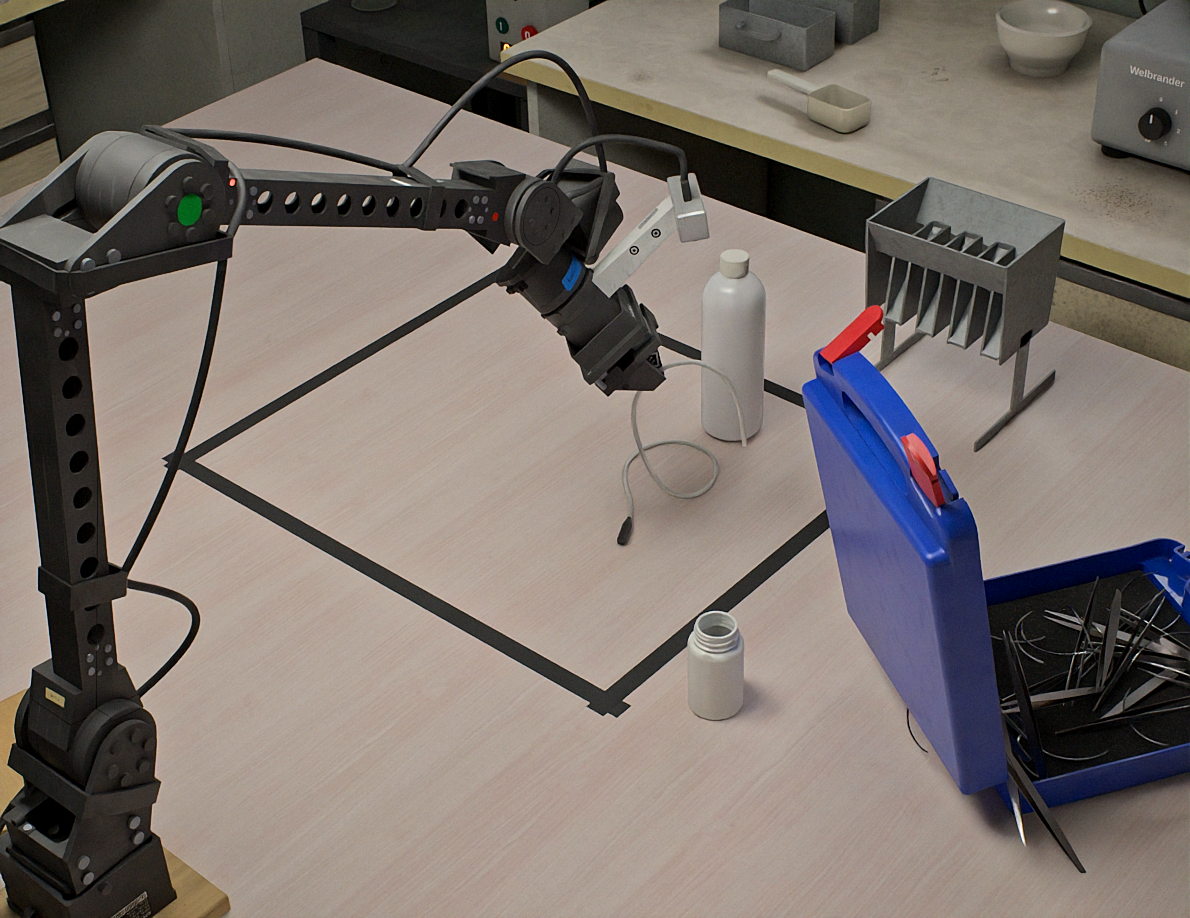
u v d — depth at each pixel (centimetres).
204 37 310.2
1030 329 185.6
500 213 147.5
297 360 203.2
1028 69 248.6
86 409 118.4
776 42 252.6
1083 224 214.7
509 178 146.9
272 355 204.2
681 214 151.7
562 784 149.5
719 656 151.1
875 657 161.0
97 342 207.5
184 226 116.7
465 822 146.4
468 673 160.7
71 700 126.7
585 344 159.2
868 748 151.9
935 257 181.5
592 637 164.2
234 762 152.5
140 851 133.5
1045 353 200.4
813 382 144.1
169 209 114.8
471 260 220.4
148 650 164.2
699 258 219.3
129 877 133.4
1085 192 221.2
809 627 164.5
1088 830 143.8
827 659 160.9
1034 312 184.9
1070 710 153.3
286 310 212.0
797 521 177.1
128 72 330.3
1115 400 192.6
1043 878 139.9
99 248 111.6
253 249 224.2
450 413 193.8
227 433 191.8
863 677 158.9
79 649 125.3
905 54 256.0
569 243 158.1
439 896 140.2
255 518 179.8
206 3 305.4
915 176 225.6
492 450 188.1
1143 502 178.1
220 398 197.4
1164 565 167.4
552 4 276.5
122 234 112.7
